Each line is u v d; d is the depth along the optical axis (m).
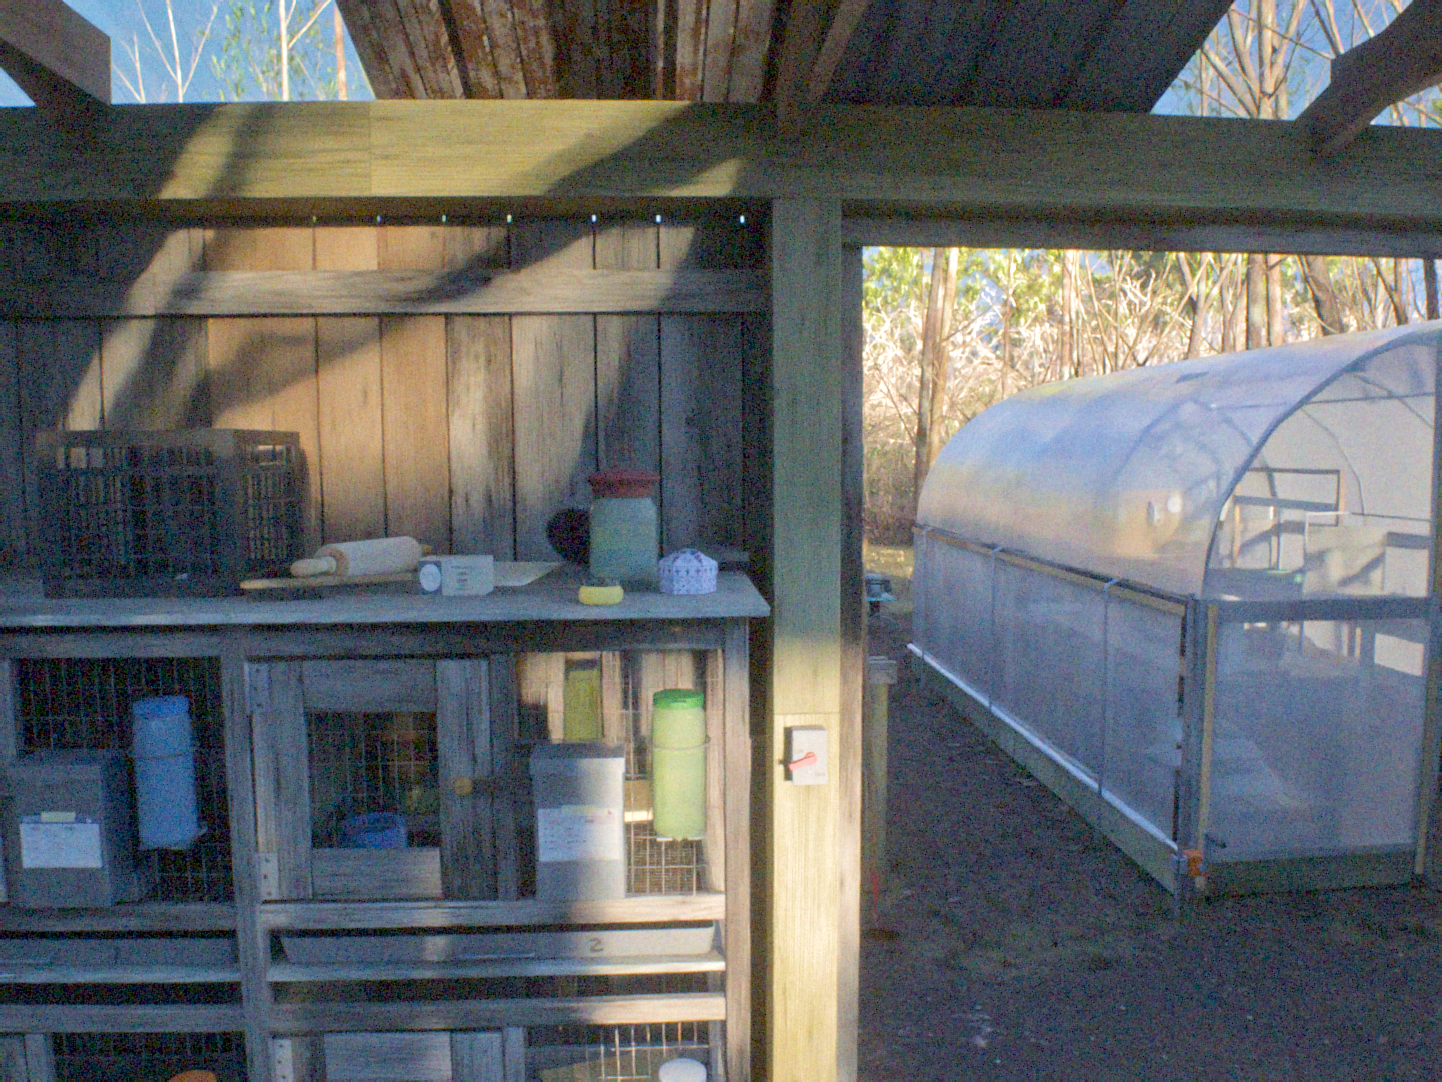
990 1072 3.032
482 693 1.606
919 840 4.897
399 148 2.022
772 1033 2.245
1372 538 7.150
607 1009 1.667
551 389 2.258
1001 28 2.148
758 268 2.263
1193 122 2.118
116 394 2.197
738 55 2.217
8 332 2.172
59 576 1.676
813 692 2.168
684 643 1.623
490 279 2.191
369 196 2.028
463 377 2.242
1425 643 4.187
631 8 2.063
